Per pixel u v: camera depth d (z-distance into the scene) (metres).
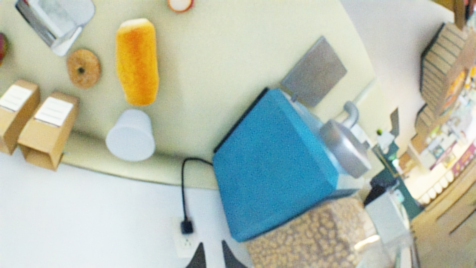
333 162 0.268
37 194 0.185
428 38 1.464
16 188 0.141
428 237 2.779
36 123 0.168
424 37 1.440
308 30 0.338
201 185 0.520
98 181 0.331
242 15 0.284
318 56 0.391
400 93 2.380
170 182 0.456
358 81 0.512
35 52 0.152
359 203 0.355
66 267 0.149
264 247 0.314
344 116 0.615
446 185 4.839
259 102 0.418
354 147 0.279
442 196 4.606
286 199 0.293
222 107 0.444
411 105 2.987
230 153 0.461
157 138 0.452
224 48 0.329
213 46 0.319
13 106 0.128
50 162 0.198
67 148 0.293
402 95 2.462
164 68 0.320
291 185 0.293
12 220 0.098
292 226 0.282
